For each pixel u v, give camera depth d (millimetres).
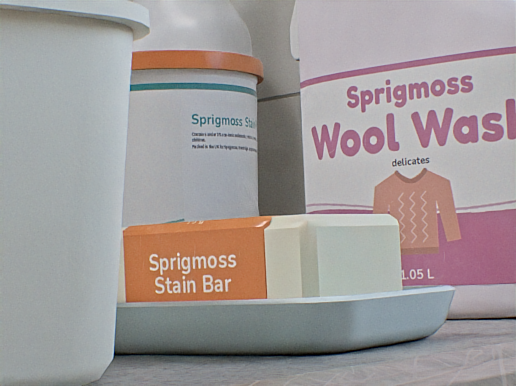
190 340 367
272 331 349
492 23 479
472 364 275
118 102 285
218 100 624
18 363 265
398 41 502
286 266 361
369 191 510
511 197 474
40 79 269
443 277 488
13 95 264
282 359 342
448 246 487
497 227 476
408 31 499
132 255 397
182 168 614
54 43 271
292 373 300
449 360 276
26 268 267
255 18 925
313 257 359
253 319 352
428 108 493
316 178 533
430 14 493
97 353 281
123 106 288
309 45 536
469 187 482
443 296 386
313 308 342
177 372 318
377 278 383
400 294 364
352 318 346
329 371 257
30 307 267
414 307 372
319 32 530
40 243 269
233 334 357
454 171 486
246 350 358
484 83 480
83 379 279
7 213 263
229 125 629
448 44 488
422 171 494
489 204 478
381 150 507
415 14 497
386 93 505
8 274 264
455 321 480
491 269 477
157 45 833
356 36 515
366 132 511
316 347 347
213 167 621
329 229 364
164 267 389
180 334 368
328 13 526
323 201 529
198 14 825
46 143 270
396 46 503
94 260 279
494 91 478
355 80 515
